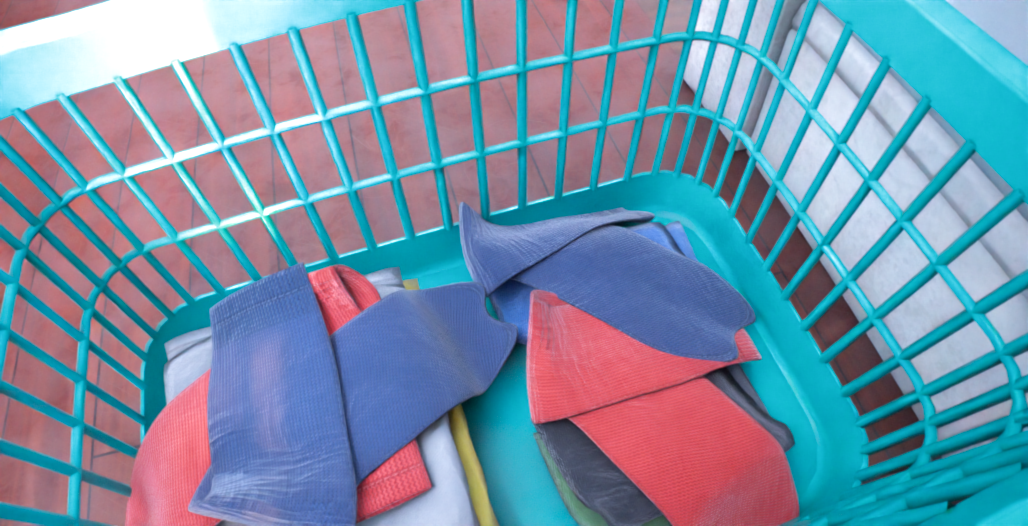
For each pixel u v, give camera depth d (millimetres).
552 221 505
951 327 303
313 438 330
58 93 309
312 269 469
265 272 514
